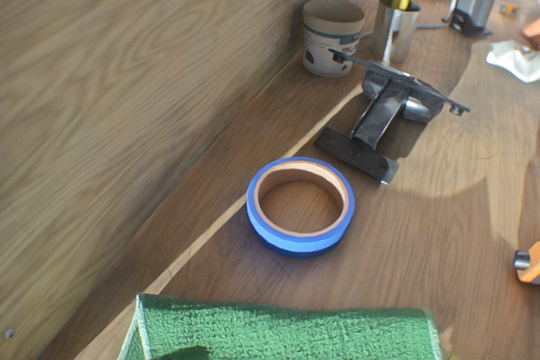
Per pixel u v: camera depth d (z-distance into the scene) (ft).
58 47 0.515
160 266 0.898
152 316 0.721
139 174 0.870
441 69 1.625
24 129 0.511
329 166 1.040
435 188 1.098
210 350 0.724
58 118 0.574
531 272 0.806
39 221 0.605
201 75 0.966
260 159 1.168
